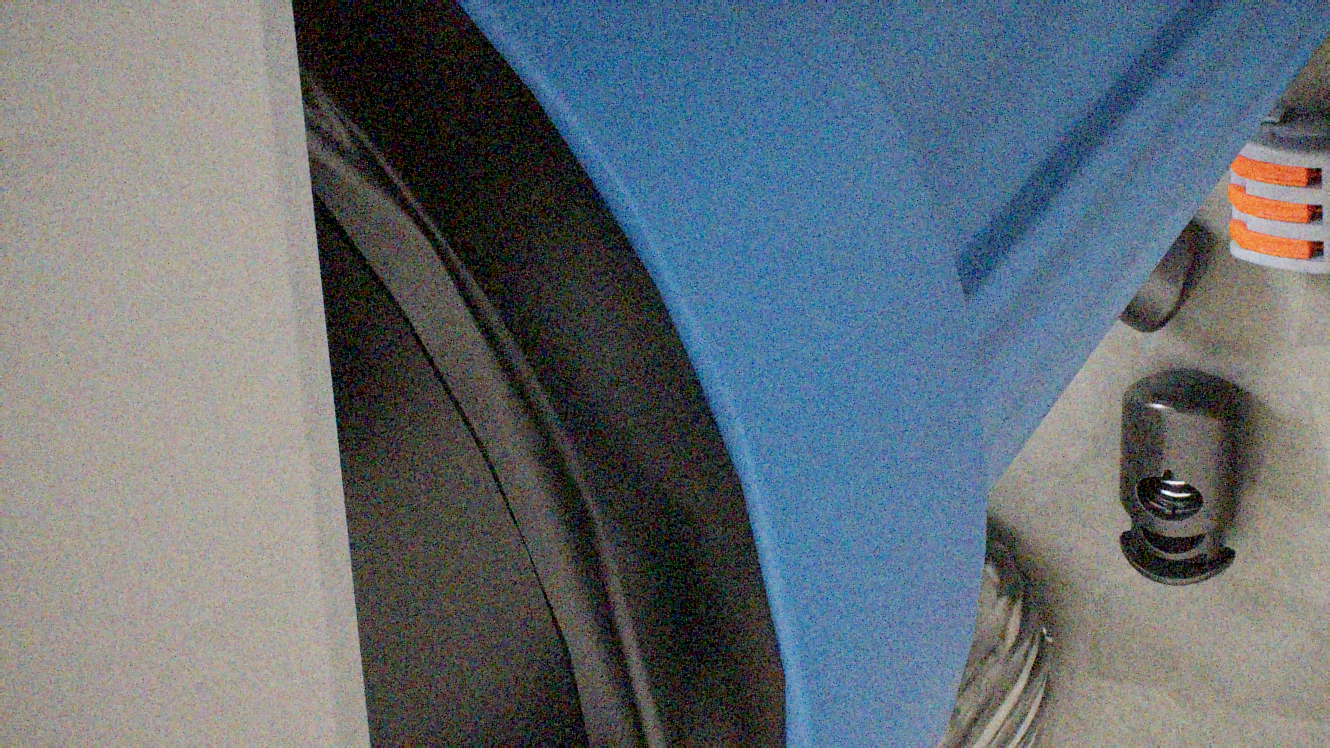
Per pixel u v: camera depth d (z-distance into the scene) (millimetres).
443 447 145
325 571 90
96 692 75
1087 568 458
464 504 146
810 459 151
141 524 77
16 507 71
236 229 84
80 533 74
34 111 72
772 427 147
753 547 147
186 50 81
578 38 145
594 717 140
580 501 135
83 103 75
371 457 147
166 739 78
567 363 135
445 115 136
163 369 79
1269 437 434
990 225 195
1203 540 434
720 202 149
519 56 141
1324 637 444
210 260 82
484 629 149
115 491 76
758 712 147
